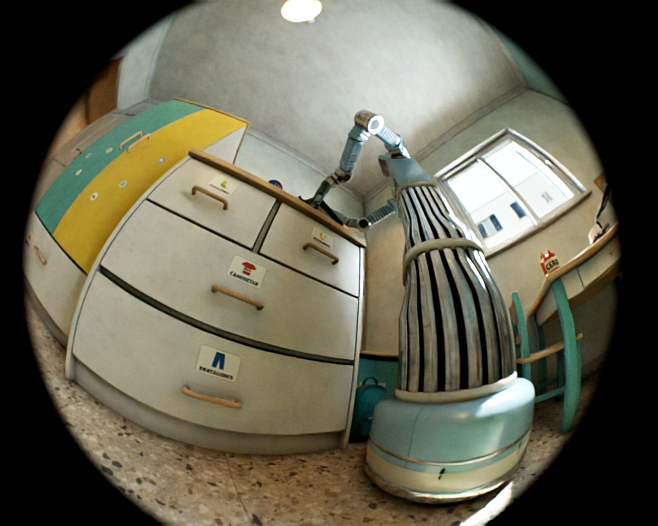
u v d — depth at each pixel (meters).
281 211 0.610
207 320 0.344
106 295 0.181
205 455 0.173
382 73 0.912
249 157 1.534
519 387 0.121
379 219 1.045
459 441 0.115
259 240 0.533
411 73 0.807
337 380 0.479
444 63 0.513
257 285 0.457
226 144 0.845
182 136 0.546
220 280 0.399
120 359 0.162
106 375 0.113
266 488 0.133
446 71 0.598
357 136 0.540
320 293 0.574
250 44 0.574
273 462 0.244
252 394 0.331
